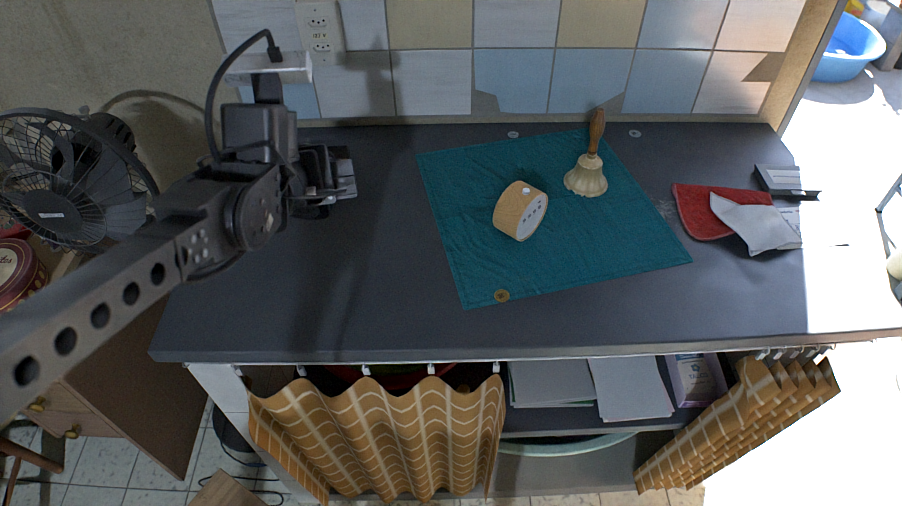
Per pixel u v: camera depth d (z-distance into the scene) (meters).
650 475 1.227
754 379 0.803
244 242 0.405
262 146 0.441
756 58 0.984
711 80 1.021
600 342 0.715
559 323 0.738
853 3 3.618
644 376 1.110
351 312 0.752
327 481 1.284
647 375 1.112
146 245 0.324
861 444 1.453
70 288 0.266
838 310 0.746
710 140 1.049
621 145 1.034
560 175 0.966
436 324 0.738
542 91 1.035
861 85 2.986
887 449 1.436
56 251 0.997
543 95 1.042
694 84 1.028
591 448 1.233
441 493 1.340
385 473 1.128
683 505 1.359
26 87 0.979
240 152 0.454
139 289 0.304
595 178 0.912
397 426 0.866
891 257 1.927
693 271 0.803
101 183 0.766
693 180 0.959
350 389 0.764
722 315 0.744
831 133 2.607
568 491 1.363
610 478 1.360
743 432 0.946
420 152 1.018
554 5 0.905
